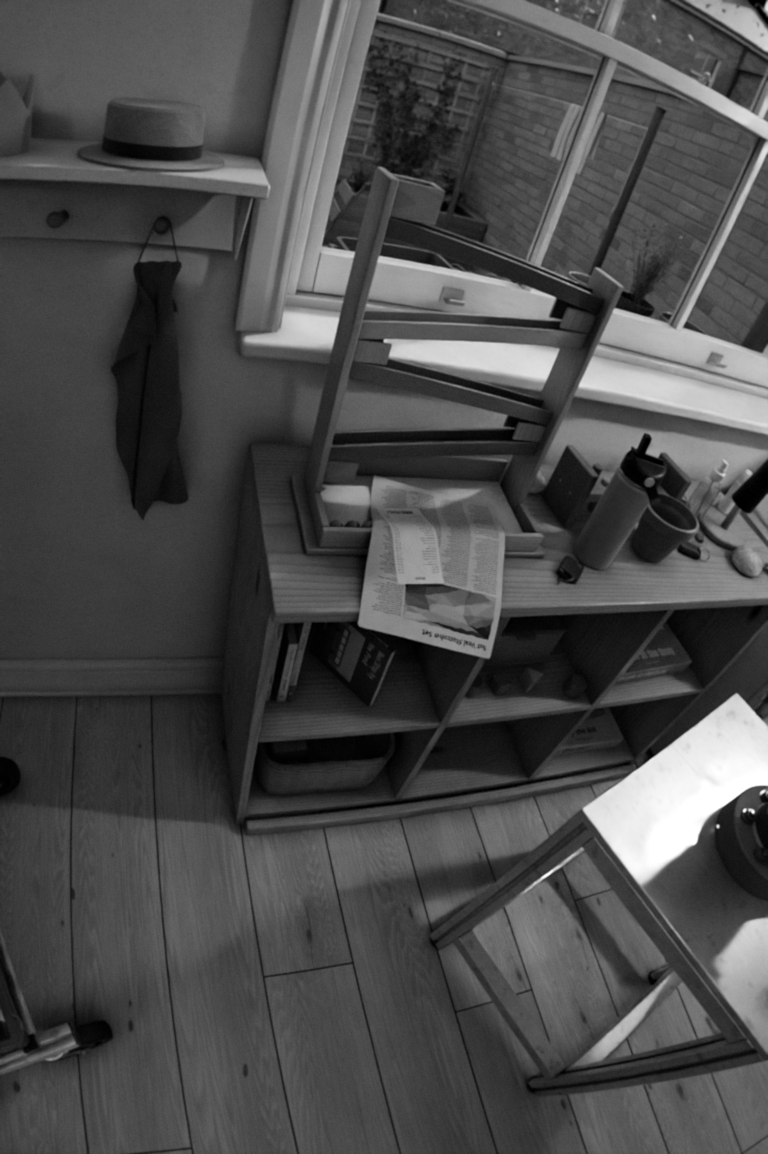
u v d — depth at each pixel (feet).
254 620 3.180
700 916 2.264
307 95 2.266
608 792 2.644
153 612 4.364
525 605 3.056
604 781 5.400
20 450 3.175
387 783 4.722
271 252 2.742
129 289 2.740
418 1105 3.189
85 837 3.943
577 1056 3.285
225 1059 3.154
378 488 3.273
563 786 5.168
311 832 4.463
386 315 2.630
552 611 3.134
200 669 4.891
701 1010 3.958
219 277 2.825
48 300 2.651
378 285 3.490
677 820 2.607
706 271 3.874
